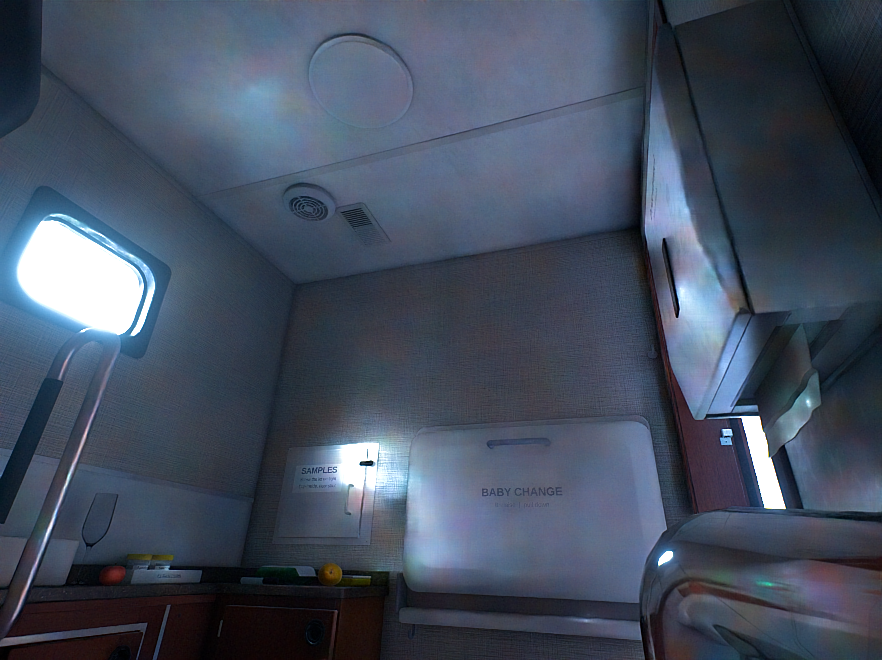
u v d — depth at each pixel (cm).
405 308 220.3
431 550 159.5
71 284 148.4
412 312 218.1
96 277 155.9
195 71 143.9
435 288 219.8
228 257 205.3
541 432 165.1
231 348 200.5
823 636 6.3
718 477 145.4
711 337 42.9
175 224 181.3
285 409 217.2
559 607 150.1
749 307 36.6
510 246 214.5
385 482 187.4
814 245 36.4
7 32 5.3
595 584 141.5
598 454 155.9
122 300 163.2
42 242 142.4
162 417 166.3
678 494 154.7
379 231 206.4
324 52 135.3
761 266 36.9
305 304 240.9
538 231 204.6
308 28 131.3
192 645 147.6
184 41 135.9
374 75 139.6
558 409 178.3
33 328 132.7
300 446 206.4
